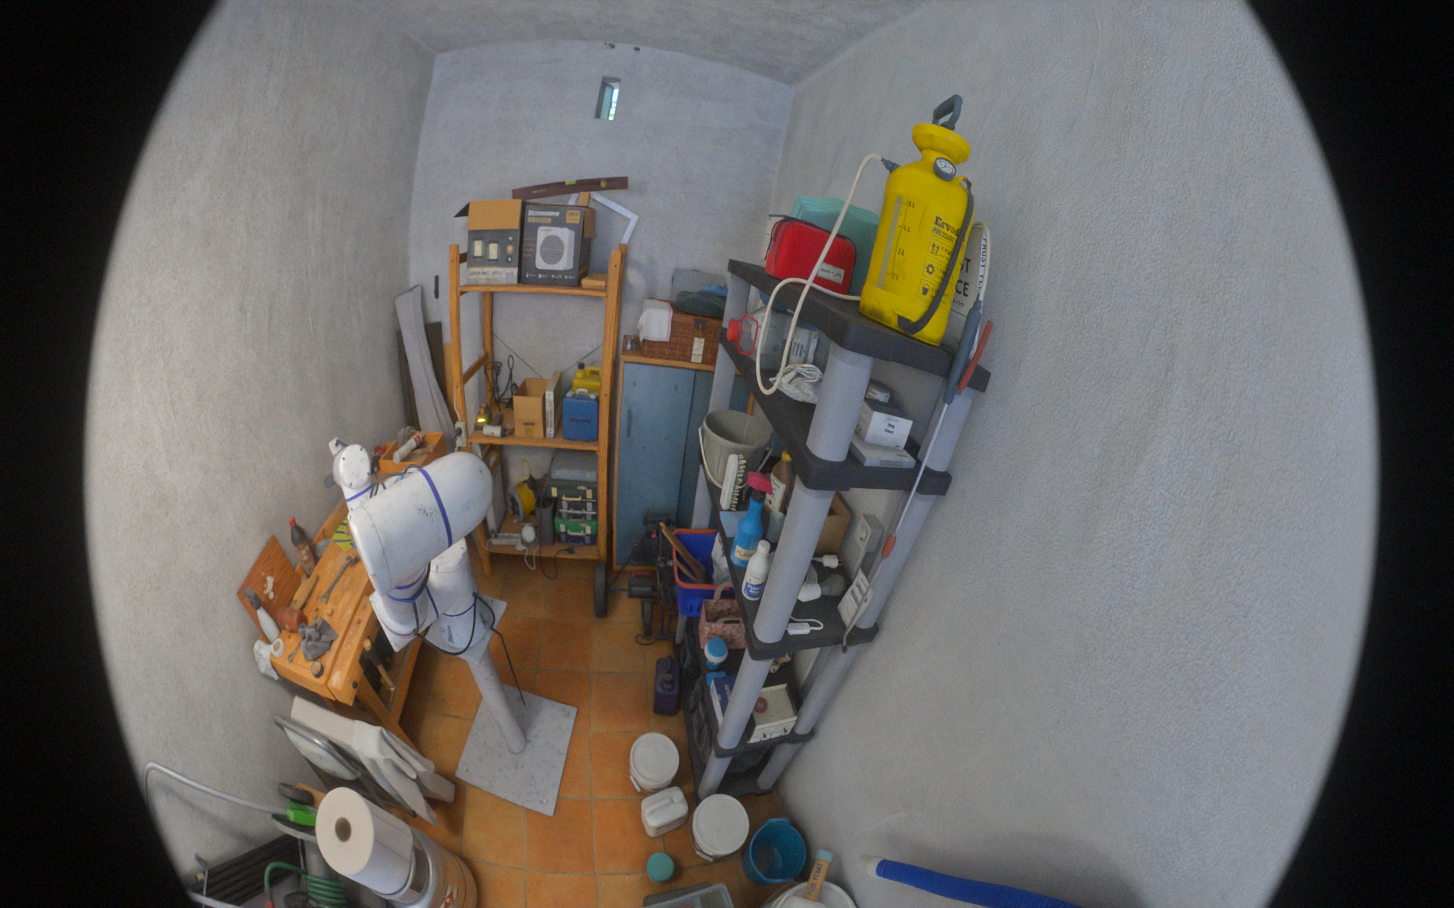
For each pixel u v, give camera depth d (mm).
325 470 1034
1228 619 159
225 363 363
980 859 505
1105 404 424
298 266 666
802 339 987
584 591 2309
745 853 1246
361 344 1247
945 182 493
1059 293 499
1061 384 515
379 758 627
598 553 2311
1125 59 187
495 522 2114
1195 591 231
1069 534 495
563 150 1608
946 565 807
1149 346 326
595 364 2242
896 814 814
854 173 1189
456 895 642
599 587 2039
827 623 976
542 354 2119
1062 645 476
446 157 1383
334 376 1057
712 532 1749
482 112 1337
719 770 1245
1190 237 203
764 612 852
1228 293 154
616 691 1835
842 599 1012
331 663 648
